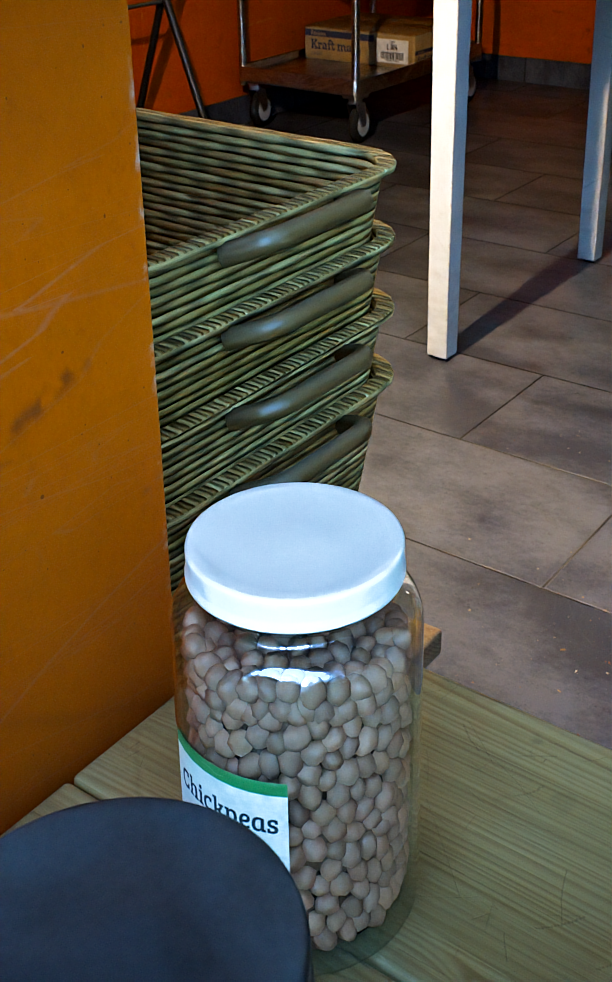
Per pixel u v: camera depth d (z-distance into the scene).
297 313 0.647
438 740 0.524
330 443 0.711
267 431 0.724
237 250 0.626
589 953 0.426
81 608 0.513
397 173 3.378
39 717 0.507
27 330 0.454
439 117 2.052
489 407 2.043
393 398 2.081
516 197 3.147
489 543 1.663
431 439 1.942
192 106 3.747
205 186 0.870
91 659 0.526
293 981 0.189
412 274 2.640
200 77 3.749
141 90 3.402
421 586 1.573
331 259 0.741
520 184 3.255
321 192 0.699
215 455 0.686
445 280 2.152
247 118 3.962
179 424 0.645
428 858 0.465
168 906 0.204
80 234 0.465
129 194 0.482
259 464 0.703
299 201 0.684
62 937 0.198
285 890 0.205
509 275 2.622
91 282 0.476
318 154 0.806
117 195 0.477
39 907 0.204
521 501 1.763
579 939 0.432
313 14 4.136
